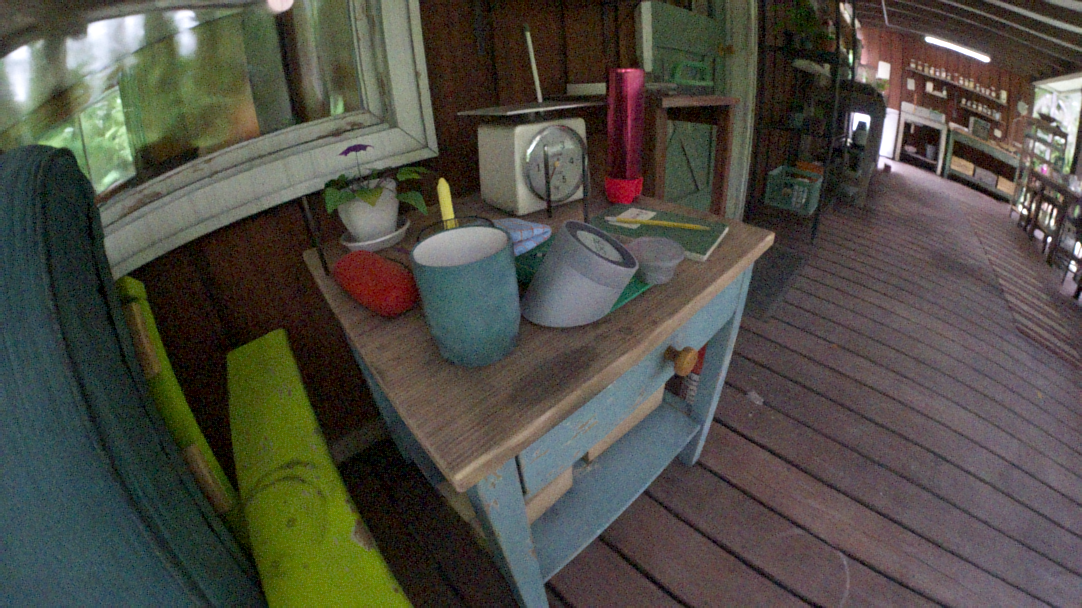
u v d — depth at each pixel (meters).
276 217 0.580
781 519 0.648
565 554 0.526
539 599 0.498
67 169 0.117
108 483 0.107
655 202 0.653
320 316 0.704
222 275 0.541
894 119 4.091
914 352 0.985
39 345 0.084
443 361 0.325
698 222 0.535
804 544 0.586
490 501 0.296
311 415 0.353
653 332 0.340
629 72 0.516
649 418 0.751
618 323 0.354
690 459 0.789
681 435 0.704
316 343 0.715
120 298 0.209
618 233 0.513
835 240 1.801
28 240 0.080
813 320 1.216
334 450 0.813
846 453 0.743
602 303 0.339
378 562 0.225
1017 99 2.196
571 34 0.844
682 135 1.546
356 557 0.226
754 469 0.767
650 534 0.677
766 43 1.492
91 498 0.091
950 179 3.792
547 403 0.276
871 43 4.129
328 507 0.261
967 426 0.669
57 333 0.098
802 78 2.193
